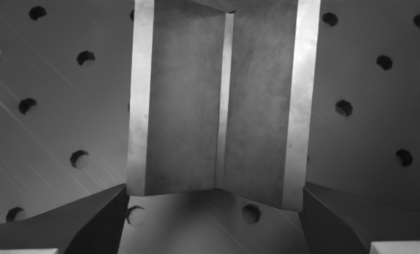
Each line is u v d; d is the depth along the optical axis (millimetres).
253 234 227
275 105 122
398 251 66
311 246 110
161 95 126
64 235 78
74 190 228
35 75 249
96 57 256
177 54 129
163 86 126
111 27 263
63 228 83
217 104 143
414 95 262
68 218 91
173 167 132
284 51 119
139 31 122
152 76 123
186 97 133
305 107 116
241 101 136
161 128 128
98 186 230
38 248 74
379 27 277
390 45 273
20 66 250
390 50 272
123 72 254
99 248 96
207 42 137
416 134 253
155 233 224
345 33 274
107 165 234
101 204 103
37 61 252
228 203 232
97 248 94
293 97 117
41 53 254
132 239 222
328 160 244
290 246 227
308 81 116
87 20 264
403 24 279
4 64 250
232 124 141
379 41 274
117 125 242
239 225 228
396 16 281
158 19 123
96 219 94
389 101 260
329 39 272
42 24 261
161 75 125
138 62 123
